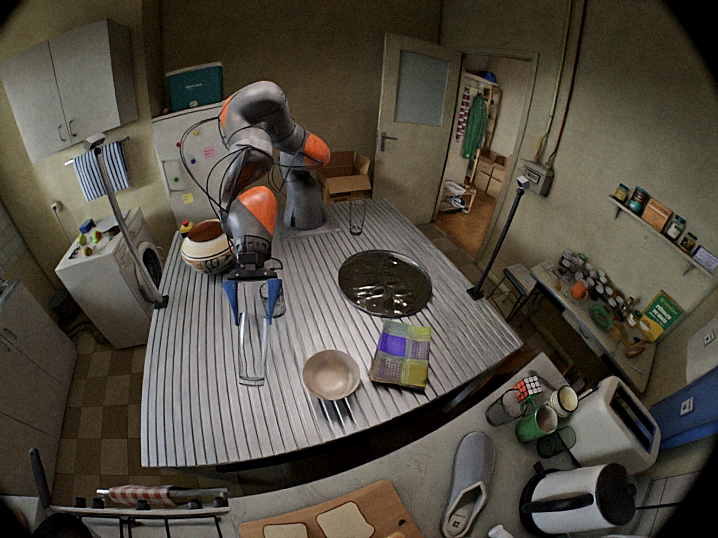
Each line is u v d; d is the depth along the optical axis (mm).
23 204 897
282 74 1719
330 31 1576
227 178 632
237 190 671
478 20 1337
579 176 1157
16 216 890
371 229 1292
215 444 488
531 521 242
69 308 1404
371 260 1093
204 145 1373
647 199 709
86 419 877
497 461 398
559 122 1162
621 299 871
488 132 3801
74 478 554
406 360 714
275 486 912
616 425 252
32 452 187
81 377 1092
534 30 962
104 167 471
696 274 459
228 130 642
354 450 1108
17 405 468
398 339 770
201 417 540
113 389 1123
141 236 1411
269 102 645
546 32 890
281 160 1086
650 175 653
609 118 792
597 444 282
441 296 952
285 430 541
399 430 1198
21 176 793
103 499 291
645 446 191
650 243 735
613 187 925
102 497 293
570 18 676
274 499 350
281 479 948
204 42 1277
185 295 874
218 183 1575
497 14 1144
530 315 1800
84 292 1010
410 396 629
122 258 1082
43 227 1103
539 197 1540
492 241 2130
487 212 3413
